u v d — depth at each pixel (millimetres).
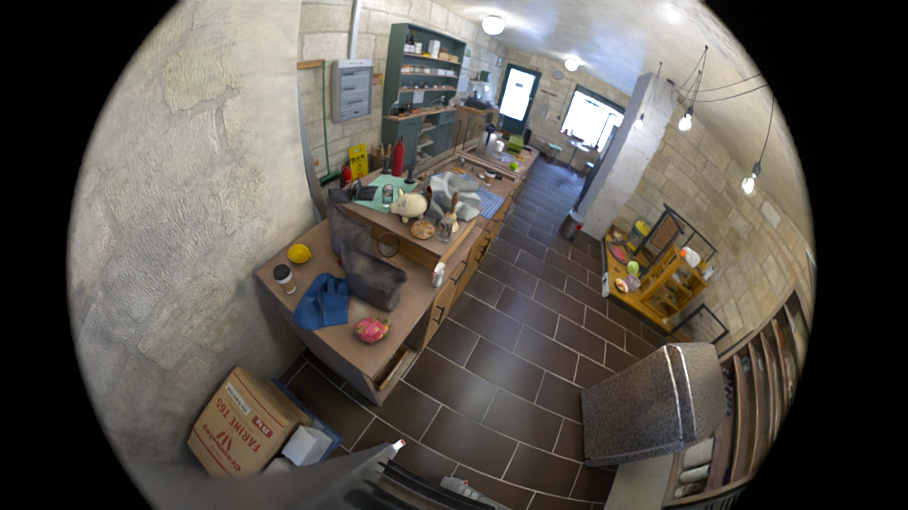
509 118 5381
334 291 736
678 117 1556
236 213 620
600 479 979
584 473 1037
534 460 1137
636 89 1735
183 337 503
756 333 567
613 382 1161
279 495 53
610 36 1029
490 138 1655
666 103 1323
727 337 1250
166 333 413
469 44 2821
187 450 427
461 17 2165
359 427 1169
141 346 279
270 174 687
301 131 780
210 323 644
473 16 2031
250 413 645
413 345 1458
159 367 367
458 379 1495
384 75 2018
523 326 1857
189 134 304
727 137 864
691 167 1833
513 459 1144
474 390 1455
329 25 1059
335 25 1101
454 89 3029
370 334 619
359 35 1373
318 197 1088
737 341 1008
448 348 1639
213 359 684
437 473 1050
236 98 388
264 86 449
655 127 1621
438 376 1489
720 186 1559
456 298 1774
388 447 826
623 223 3130
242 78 358
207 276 585
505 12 1562
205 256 552
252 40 281
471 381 1497
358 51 1517
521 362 1638
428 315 1135
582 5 717
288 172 761
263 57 365
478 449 1182
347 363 670
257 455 550
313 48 1134
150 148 188
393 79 2019
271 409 700
